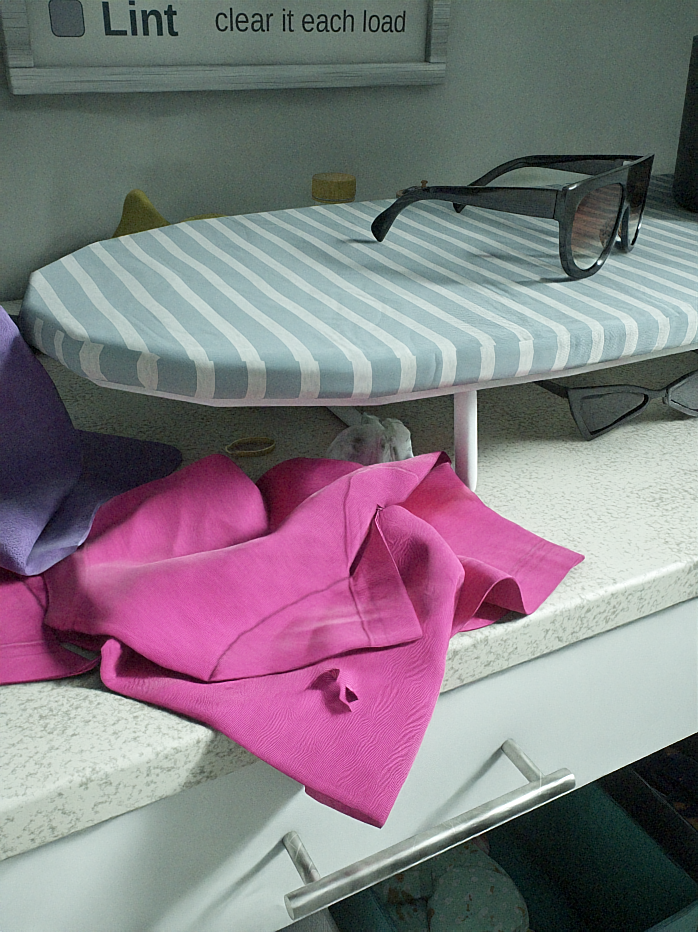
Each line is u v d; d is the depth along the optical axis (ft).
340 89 2.792
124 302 1.475
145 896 1.245
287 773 1.153
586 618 1.422
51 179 2.506
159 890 1.253
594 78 3.236
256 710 1.153
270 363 1.294
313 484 1.488
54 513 1.472
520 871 3.863
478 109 3.063
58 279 1.573
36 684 1.193
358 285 1.597
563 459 1.804
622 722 1.681
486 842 3.872
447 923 3.405
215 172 2.722
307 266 1.692
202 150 2.672
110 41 2.388
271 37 2.585
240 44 2.552
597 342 1.452
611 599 1.431
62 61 2.355
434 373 1.350
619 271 1.725
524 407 2.019
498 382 1.446
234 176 2.756
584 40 3.140
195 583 1.259
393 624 1.248
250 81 2.580
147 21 2.409
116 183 2.596
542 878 3.837
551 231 1.989
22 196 2.490
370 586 1.329
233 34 2.531
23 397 1.471
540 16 3.013
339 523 1.366
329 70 2.678
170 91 2.550
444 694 1.365
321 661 1.217
